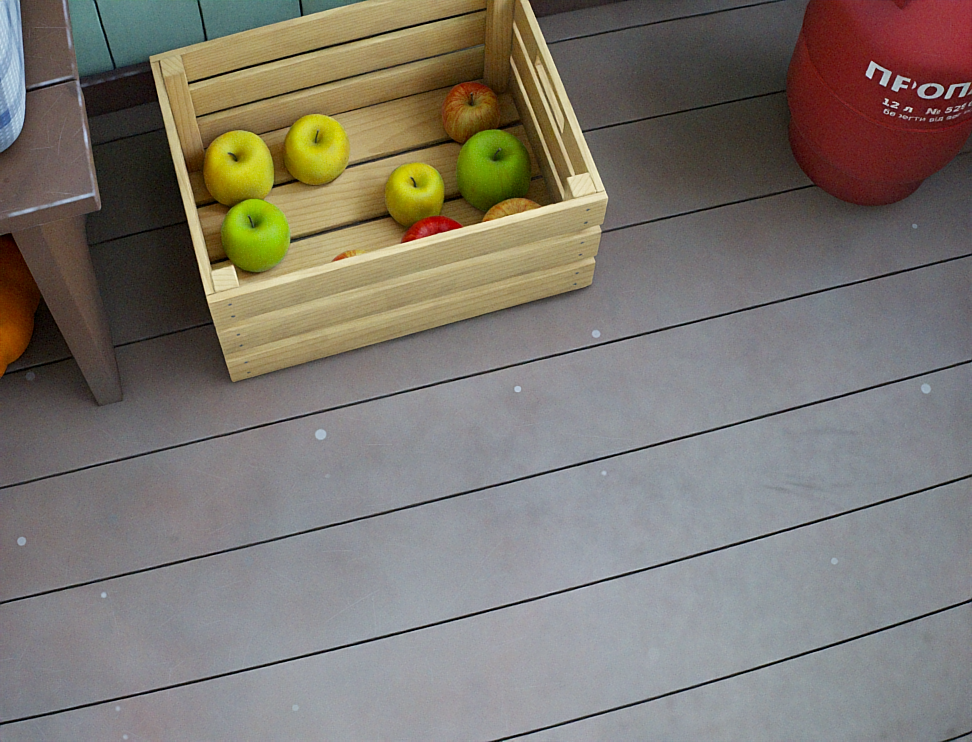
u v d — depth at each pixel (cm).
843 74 154.4
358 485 160.1
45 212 122.0
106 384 158.2
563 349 167.1
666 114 180.0
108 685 150.3
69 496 158.3
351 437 162.2
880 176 165.7
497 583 156.4
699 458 162.5
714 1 186.8
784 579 157.4
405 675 152.1
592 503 160.2
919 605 156.6
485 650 153.5
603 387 165.5
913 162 162.7
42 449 160.3
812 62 159.2
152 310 167.3
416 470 161.0
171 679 150.9
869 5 146.1
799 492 161.3
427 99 178.0
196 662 151.8
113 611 153.5
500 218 149.6
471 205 172.5
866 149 161.9
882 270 172.4
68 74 126.5
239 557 156.4
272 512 158.5
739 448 163.1
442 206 172.3
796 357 167.6
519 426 163.3
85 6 160.3
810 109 164.2
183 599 154.4
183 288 168.5
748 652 154.2
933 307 170.8
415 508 159.3
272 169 169.2
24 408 162.1
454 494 160.2
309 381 164.6
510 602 155.6
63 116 124.8
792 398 165.7
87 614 153.3
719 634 154.9
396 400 164.0
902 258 173.2
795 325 169.2
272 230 163.2
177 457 160.6
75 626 152.7
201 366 164.8
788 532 159.5
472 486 160.5
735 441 163.4
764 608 156.1
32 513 157.4
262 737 149.0
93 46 167.1
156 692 150.3
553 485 160.8
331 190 172.7
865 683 153.1
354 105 175.7
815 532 159.6
